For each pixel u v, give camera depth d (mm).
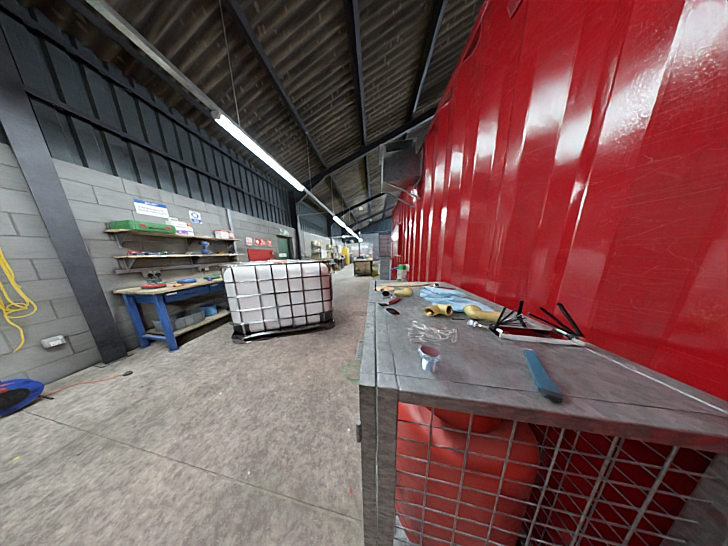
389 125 4397
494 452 329
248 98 2621
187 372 1439
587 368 260
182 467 787
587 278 364
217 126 2847
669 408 193
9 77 1162
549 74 455
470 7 2547
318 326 2085
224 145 3219
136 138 1968
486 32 682
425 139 1478
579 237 378
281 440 887
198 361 1587
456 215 1011
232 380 1329
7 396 1064
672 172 268
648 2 281
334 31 2233
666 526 287
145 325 1931
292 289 1934
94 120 1673
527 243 535
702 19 239
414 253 1936
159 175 2240
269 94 2673
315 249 7245
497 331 371
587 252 364
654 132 278
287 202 5550
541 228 500
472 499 330
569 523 426
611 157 326
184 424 990
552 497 451
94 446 888
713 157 242
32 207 1297
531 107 493
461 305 557
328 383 1266
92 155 1707
